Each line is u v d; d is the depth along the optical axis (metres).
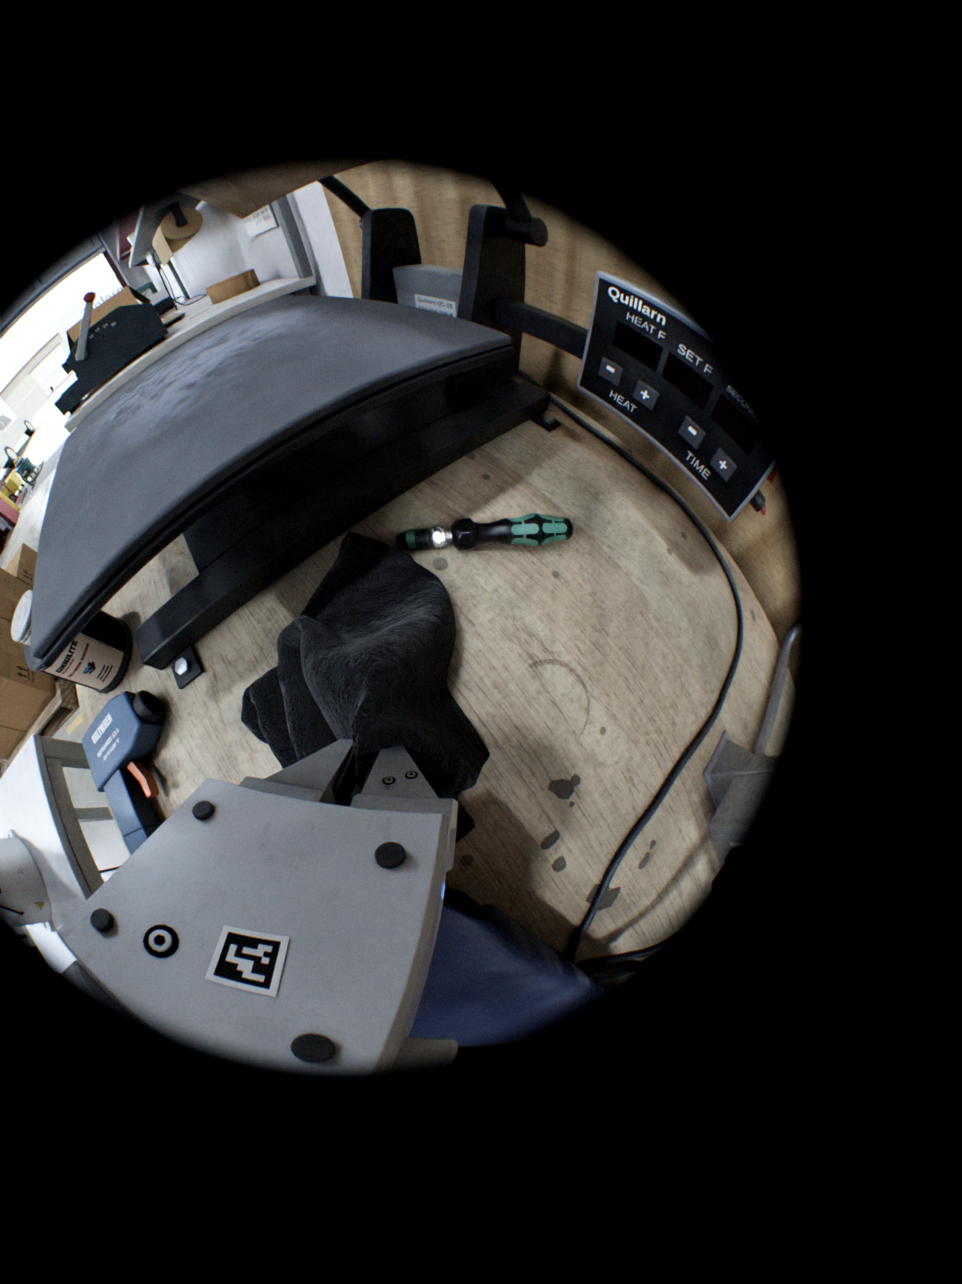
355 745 0.109
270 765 0.225
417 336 0.155
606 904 0.119
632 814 0.146
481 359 0.152
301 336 0.188
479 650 0.226
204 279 0.938
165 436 0.163
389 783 0.094
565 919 0.126
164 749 0.246
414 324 0.166
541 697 0.203
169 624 0.257
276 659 0.257
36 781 0.254
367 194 0.189
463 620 0.237
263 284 0.594
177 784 0.232
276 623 0.269
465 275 0.170
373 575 0.245
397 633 0.165
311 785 0.098
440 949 0.123
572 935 0.116
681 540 0.210
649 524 0.226
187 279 1.066
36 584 0.146
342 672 0.144
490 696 0.212
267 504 0.283
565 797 0.170
